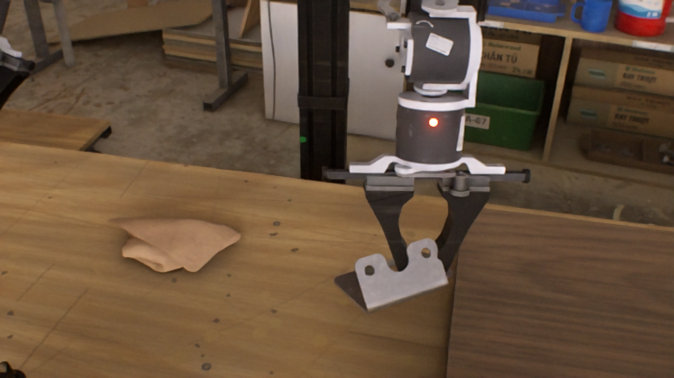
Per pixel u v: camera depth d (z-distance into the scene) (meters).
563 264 0.709
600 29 2.004
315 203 0.827
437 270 0.613
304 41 0.848
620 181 2.211
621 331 0.630
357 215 0.808
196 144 2.380
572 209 2.081
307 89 0.893
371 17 2.184
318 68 0.867
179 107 2.609
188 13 2.936
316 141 0.926
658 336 0.625
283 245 0.760
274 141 2.401
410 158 0.574
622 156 2.298
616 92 2.485
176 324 0.659
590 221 0.771
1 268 0.723
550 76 2.737
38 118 2.216
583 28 2.024
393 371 0.613
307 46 0.861
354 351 0.633
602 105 2.421
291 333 0.651
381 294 0.591
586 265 0.708
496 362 0.599
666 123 2.380
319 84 0.879
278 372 0.611
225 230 0.741
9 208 0.813
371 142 2.402
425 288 0.605
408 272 0.603
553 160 2.280
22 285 0.701
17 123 2.188
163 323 0.660
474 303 0.660
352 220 0.800
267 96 2.476
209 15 2.836
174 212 0.809
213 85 2.769
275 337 0.646
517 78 2.454
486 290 0.676
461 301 0.662
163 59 2.982
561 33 2.032
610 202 2.113
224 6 2.489
